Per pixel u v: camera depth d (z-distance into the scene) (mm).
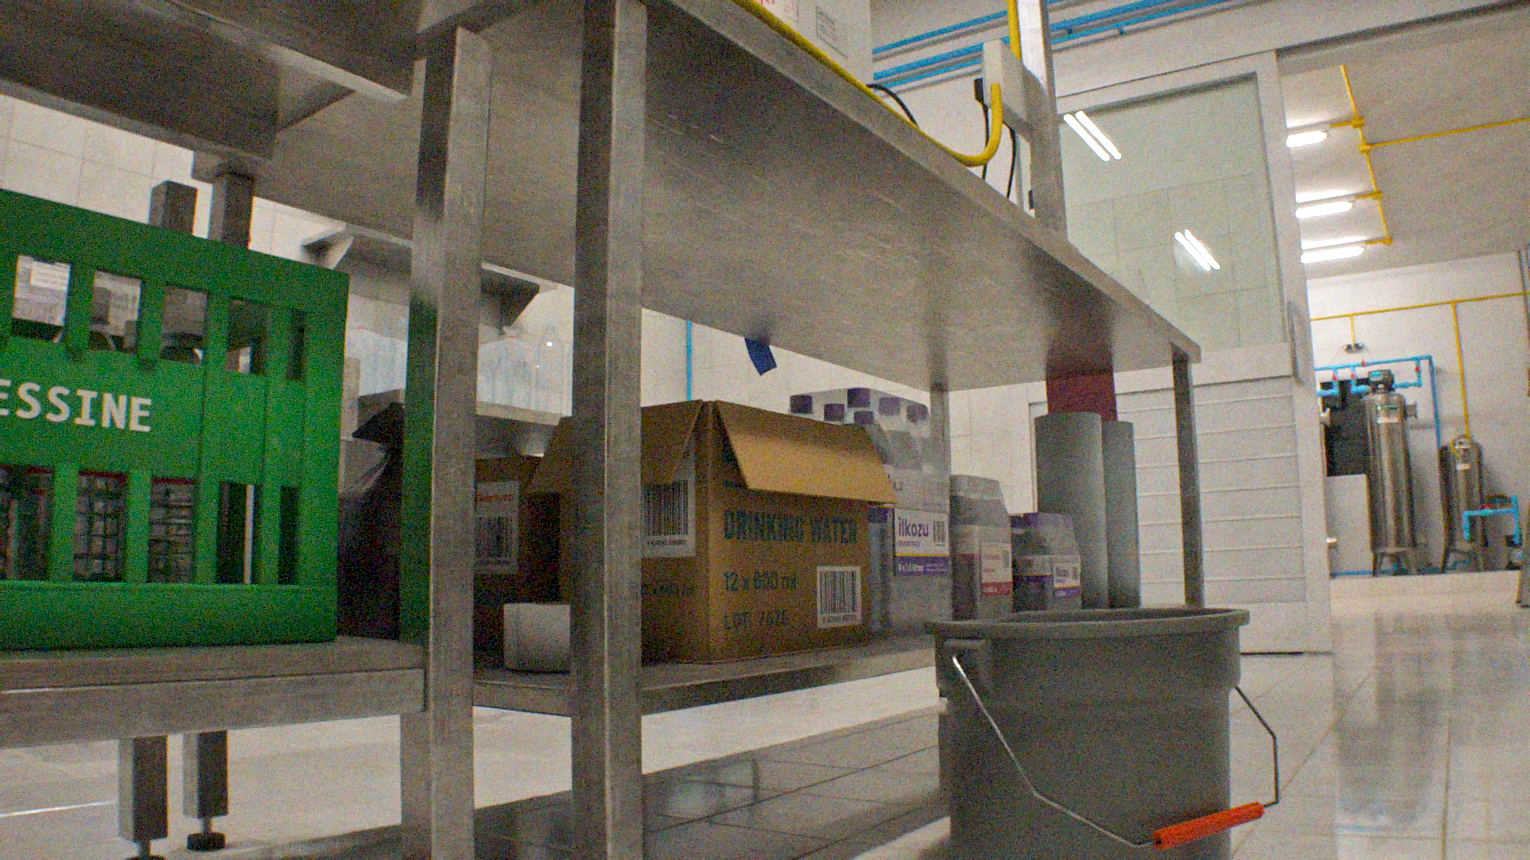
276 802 1319
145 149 2872
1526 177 6603
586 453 774
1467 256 8458
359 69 840
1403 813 1124
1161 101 3787
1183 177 3715
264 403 704
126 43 867
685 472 1030
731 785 1514
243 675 596
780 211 1355
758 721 2205
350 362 2742
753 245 1495
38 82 820
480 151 777
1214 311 3606
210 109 957
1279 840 1062
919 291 1748
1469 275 8495
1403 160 6414
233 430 683
